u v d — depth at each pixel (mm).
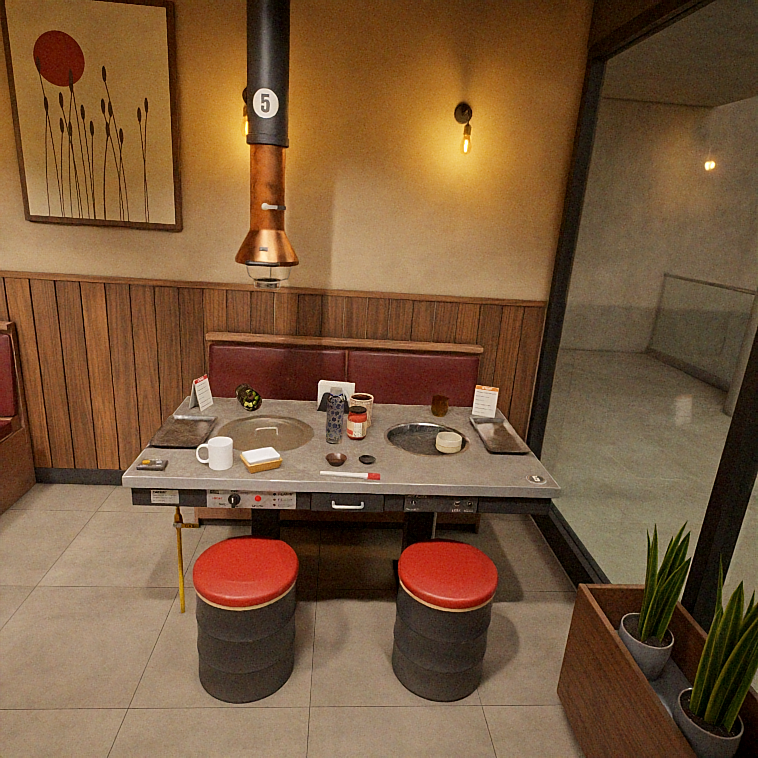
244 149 2678
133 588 2339
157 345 2937
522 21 2592
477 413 2555
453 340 3033
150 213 2709
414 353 2987
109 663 1958
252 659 1793
